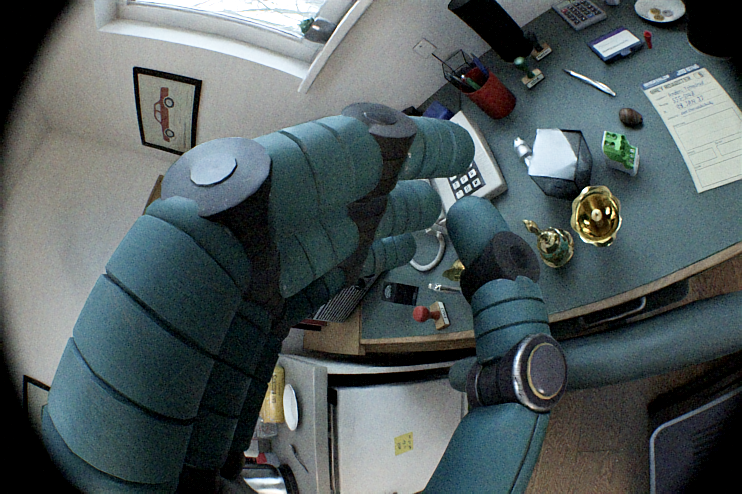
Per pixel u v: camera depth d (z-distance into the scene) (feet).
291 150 0.178
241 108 2.291
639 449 0.917
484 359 0.295
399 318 1.870
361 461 1.666
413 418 2.155
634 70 0.578
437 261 1.695
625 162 0.654
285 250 0.265
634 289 0.630
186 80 1.654
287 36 1.824
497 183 1.316
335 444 1.680
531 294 0.305
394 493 1.633
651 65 0.468
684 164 0.423
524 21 1.277
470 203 0.407
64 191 1.349
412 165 0.276
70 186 1.446
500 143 1.444
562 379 0.221
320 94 2.277
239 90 2.050
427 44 1.676
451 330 1.444
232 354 0.189
